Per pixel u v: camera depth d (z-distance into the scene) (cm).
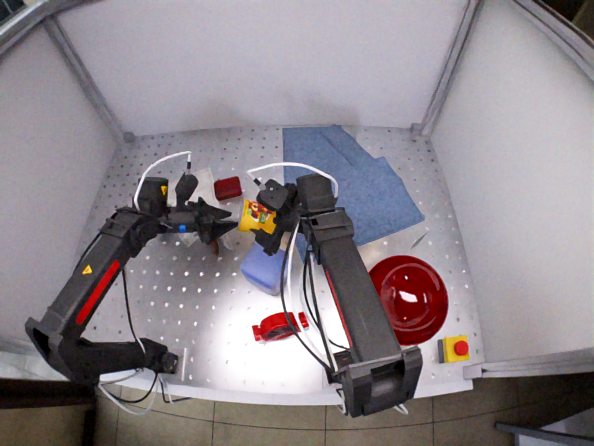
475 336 69.1
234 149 103.8
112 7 60.3
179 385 66.0
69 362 30.0
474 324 70.8
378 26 70.6
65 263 79.1
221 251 84.2
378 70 84.9
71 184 81.9
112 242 41.2
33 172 64.2
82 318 34.3
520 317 53.6
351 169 95.8
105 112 92.6
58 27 60.3
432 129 102.3
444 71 80.5
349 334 32.2
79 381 31.8
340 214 44.1
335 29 72.6
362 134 106.1
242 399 64.6
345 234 41.2
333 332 72.3
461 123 80.1
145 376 66.5
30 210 63.9
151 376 66.5
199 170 99.5
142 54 76.7
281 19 70.0
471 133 74.9
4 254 54.3
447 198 91.4
